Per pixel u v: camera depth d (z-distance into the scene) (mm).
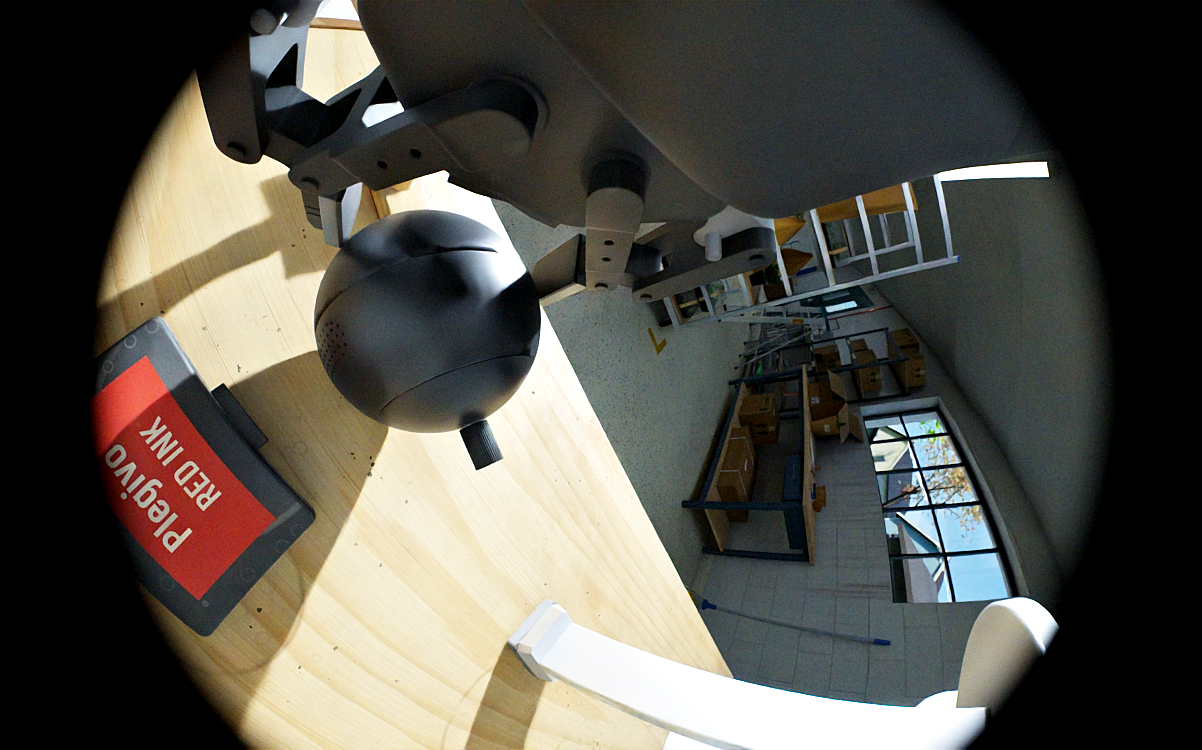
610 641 168
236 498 81
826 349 3642
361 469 135
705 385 2934
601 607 246
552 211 76
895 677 1027
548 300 140
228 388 93
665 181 62
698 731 103
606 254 85
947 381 2569
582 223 81
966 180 1432
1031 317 1135
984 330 1753
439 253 91
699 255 98
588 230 74
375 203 150
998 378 1635
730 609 1875
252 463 88
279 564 96
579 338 1615
